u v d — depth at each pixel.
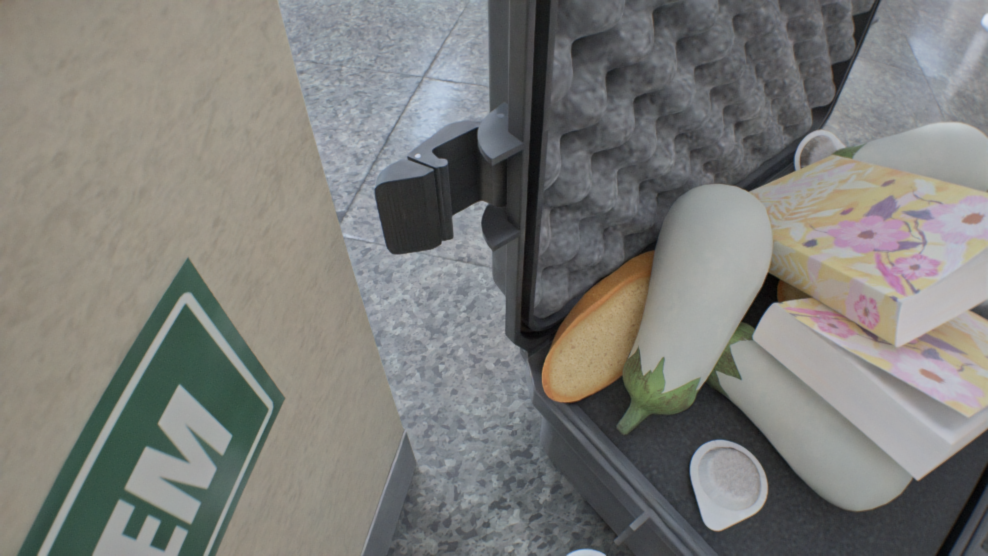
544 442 0.477
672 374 0.340
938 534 0.329
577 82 0.258
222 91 0.141
